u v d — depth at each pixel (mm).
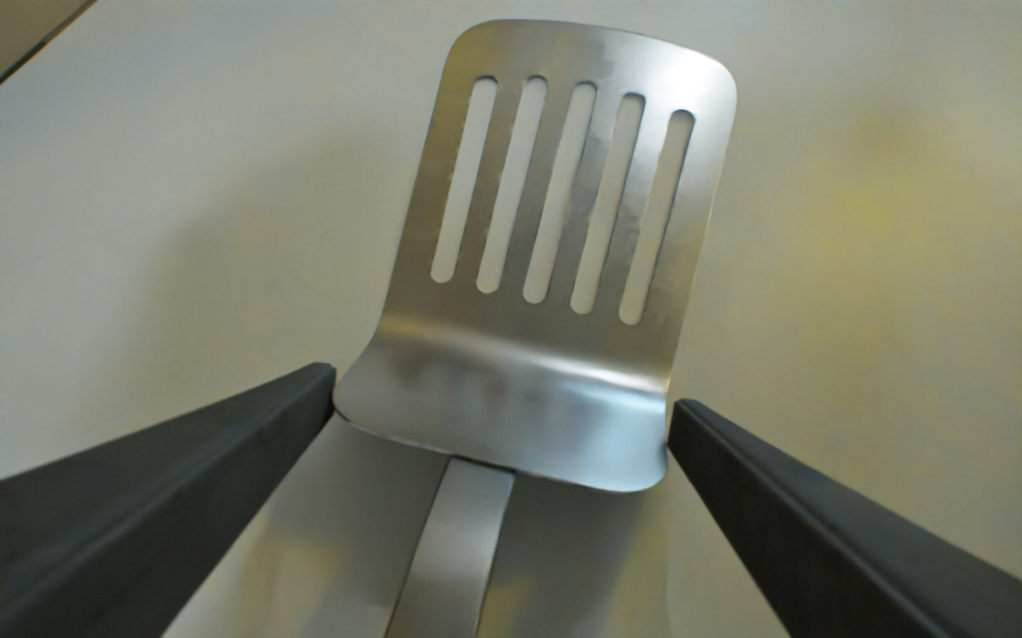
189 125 144
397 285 123
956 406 112
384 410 92
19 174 138
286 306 123
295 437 80
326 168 138
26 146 142
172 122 145
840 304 121
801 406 112
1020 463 107
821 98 145
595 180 134
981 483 106
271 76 151
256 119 145
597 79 146
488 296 122
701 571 100
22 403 114
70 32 159
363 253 128
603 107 142
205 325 121
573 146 140
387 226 131
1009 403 112
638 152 137
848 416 111
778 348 117
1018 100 144
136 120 145
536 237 128
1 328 121
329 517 105
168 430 61
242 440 62
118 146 142
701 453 86
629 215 130
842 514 58
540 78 149
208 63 153
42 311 123
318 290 124
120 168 139
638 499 105
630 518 104
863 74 148
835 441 109
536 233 128
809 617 55
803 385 114
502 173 135
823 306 121
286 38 157
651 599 98
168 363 118
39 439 111
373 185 136
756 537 67
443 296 122
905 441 109
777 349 117
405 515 105
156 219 132
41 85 150
